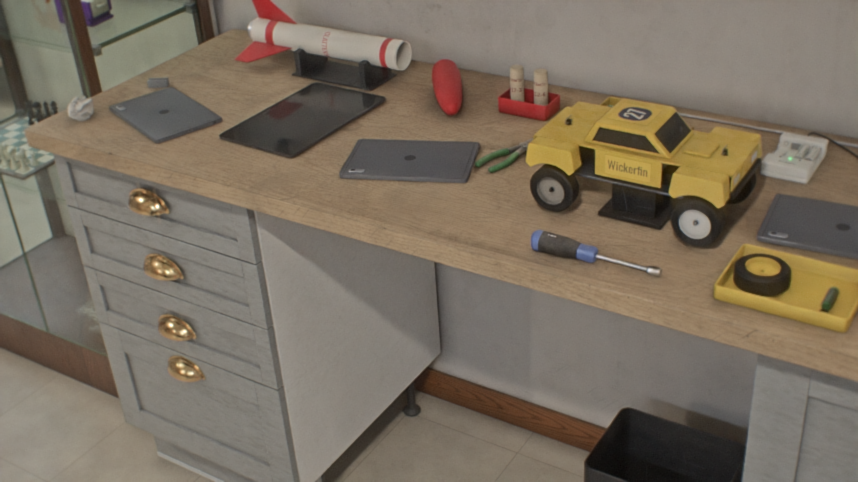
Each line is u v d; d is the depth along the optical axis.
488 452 2.471
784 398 1.398
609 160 1.517
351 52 2.056
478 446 2.491
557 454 2.451
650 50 1.896
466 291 2.433
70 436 2.613
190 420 2.266
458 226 1.589
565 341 2.340
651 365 2.239
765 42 1.775
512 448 2.478
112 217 2.049
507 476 2.400
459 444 2.501
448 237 1.563
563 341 2.343
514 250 1.520
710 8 1.799
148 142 1.916
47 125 2.011
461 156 1.771
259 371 2.026
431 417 2.590
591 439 2.425
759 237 1.496
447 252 1.550
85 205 2.081
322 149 1.846
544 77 1.870
